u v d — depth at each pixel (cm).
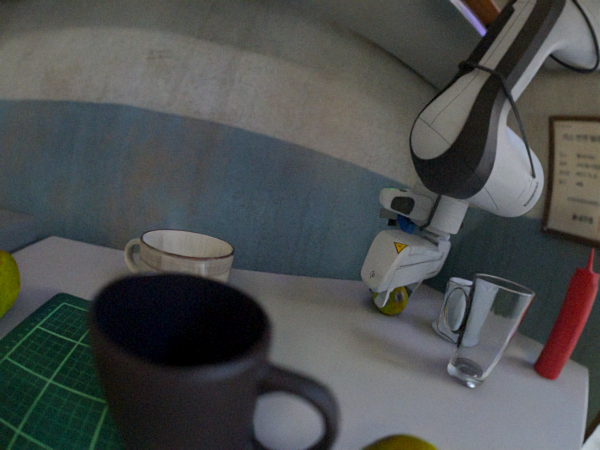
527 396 14.3
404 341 28.2
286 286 40.7
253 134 46.0
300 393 7.3
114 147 36.3
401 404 16.1
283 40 42.9
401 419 14.2
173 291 11.6
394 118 57.1
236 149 45.5
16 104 22.6
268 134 47.0
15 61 18.2
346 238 59.0
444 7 27.0
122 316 9.0
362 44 49.3
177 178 42.5
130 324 9.7
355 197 57.5
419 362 23.2
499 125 12.8
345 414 14.7
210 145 43.5
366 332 29.4
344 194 56.2
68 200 34.2
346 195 56.4
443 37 35.9
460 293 29.6
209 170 44.5
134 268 24.7
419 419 14.1
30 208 30.2
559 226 32.5
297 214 53.0
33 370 7.5
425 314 39.5
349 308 36.8
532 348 26.3
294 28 42.9
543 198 37.4
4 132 22.6
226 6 36.3
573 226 28.8
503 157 13.9
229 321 12.1
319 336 26.4
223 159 45.0
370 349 25.2
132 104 35.7
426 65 49.4
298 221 53.5
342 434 12.6
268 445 10.9
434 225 27.4
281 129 47.7
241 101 43.5
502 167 14.3
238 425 7.1
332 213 56.1
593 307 20.8
